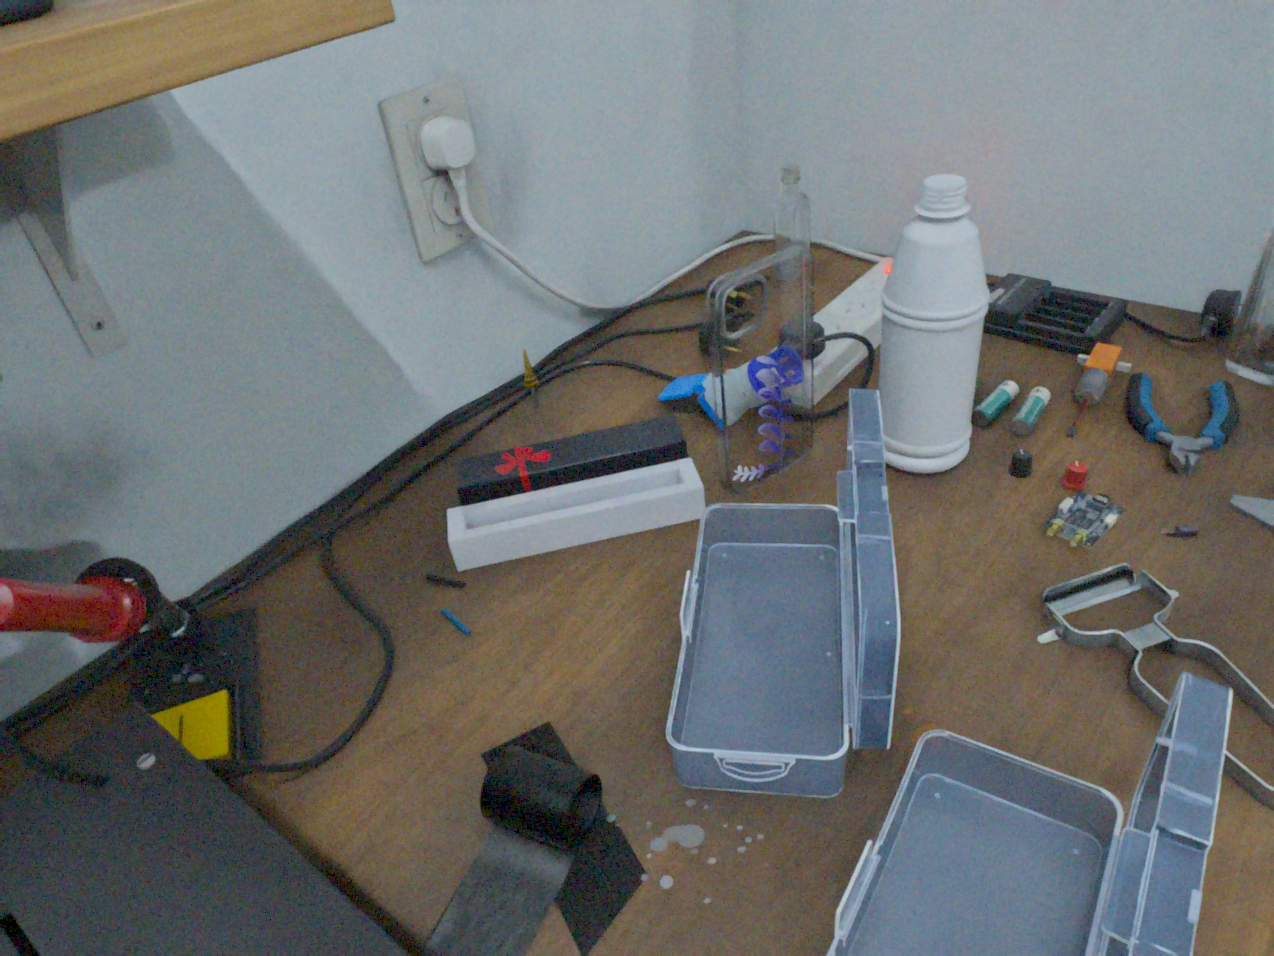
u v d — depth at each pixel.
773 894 0.401
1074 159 0.763
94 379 0.529
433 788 0.469
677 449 0.649
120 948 0.301
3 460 0.504
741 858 0.417
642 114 0.831
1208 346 0.712
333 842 0.450
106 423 0.542
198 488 0.603
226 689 0.530
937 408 0.590
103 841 0.337
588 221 0.820
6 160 0.456
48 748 0.523
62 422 0.522
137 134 0.505
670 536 0.607
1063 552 0.550
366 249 0.647
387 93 0.621
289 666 0.553
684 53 0.850
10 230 0.472
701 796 0.446
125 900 0.316
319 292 0.628
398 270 0.674
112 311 0.520
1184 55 0.673
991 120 0.790
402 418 0.722
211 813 0.341
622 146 0.824
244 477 0.628
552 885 0.417
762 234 1.001
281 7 0.285
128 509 0.570
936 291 0.544
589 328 0.854
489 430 0.743
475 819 0.451
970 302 0.548
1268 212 0.692
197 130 0.530
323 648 0.562
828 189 0.932
